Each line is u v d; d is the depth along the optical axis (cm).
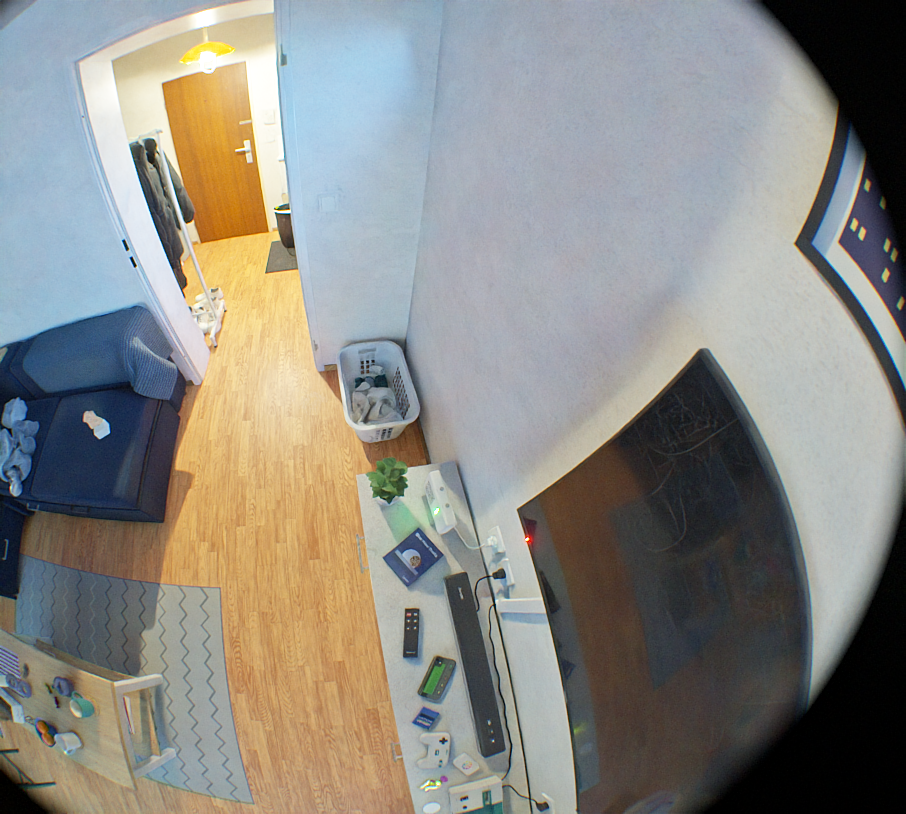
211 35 145.0
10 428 115.9
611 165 32.8
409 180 116.9
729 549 16.2
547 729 44.8
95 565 114.5
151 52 135.8
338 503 153.4
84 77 46.6
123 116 177.6
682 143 19.4
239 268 284.7
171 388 147.0
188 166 246.9
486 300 85.0
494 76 51.8
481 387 95.3
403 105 90.4
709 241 21.2
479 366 95.2
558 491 50.4
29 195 69.1
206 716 78.0
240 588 122.9
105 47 40.4
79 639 83.8
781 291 13.0
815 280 8.1
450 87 74.6
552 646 53.9
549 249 54.0
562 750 35.2
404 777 66.1
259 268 283.8
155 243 134.7
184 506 145.2
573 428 53.8
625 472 34.4
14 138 44.5
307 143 98.1
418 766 49.0
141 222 118.5
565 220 47.3
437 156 99.8
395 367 190.5
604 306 42.5
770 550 10.8
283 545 138.3
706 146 16.2
